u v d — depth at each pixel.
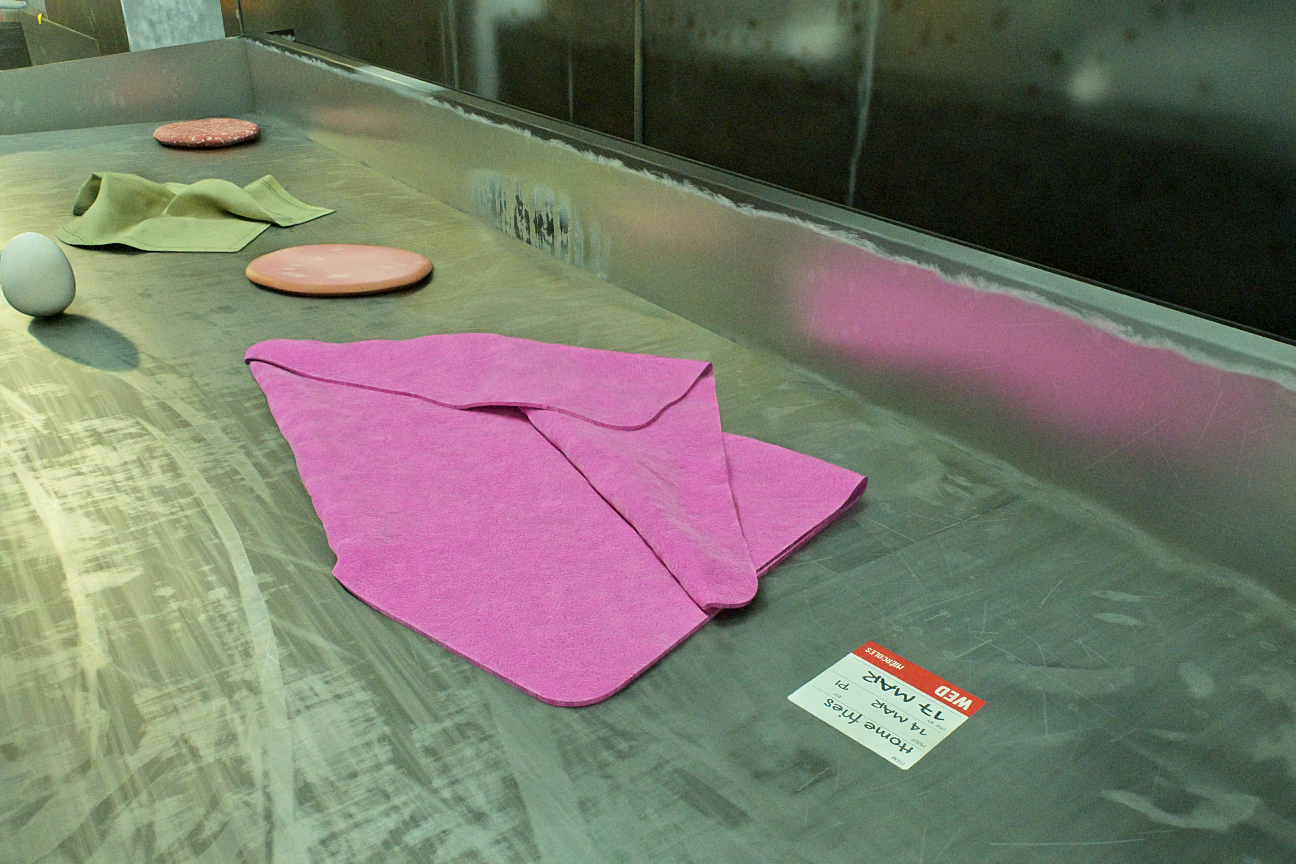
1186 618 0.449
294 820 0.348
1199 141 0.699
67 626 0.438
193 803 0.354
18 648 0.426
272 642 0.430
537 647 0.424
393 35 1.547
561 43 1.227
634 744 0.380
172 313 0.763
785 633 0.438
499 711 0.395
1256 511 0.458
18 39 2.909
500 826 0.346
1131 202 0.745
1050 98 0.772
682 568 0.460
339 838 0.341
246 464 0.563
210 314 0.762
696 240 0.728
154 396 0.638
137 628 0.438
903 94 0.872
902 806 0.355
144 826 0.345
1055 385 0.524
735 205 0.686
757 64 0.992
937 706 0.399
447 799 0.356
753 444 0.565
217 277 0.834
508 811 0.352
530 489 0.536
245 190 0.999
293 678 0.410
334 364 0.659
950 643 0.433
